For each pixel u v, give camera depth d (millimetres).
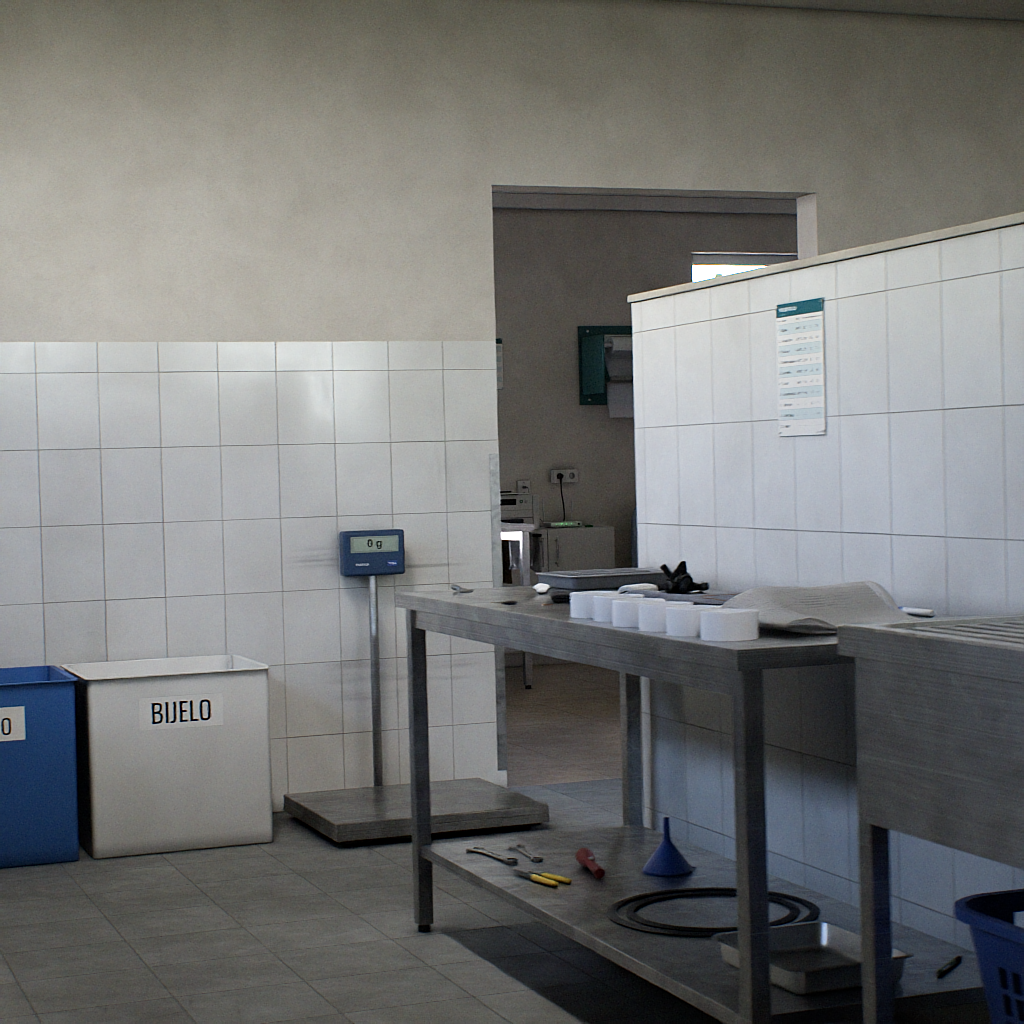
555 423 12044
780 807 4654
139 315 6720
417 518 7074
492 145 7154
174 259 6759
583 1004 4365
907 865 4154
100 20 6662
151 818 6205
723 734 4913
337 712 6981
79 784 6354
